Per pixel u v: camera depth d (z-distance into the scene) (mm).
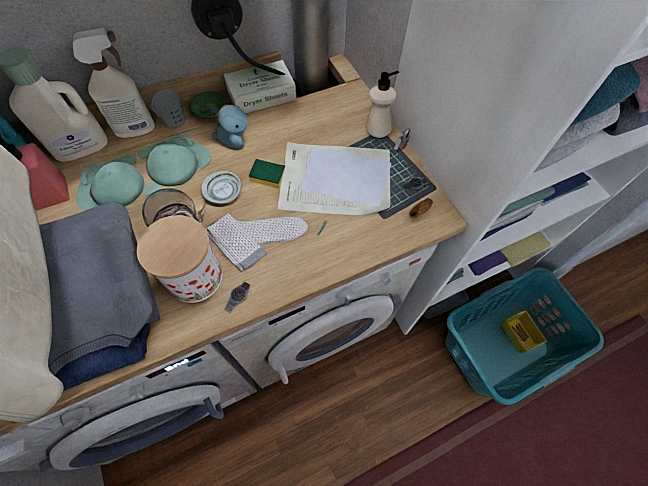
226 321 821
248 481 1453
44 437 891
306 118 1103
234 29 962
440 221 961
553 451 1542
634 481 1503
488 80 728
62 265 784
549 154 849
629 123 896
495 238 1178
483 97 756
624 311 1837
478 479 1485
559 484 1489
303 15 980
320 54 1082
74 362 742
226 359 1049
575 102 587
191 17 948
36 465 1043
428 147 998
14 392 443
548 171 868
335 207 965
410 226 950
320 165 1024
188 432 1521
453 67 802
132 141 1037
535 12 592
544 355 1718
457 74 799
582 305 1842
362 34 1090
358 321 1344
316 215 953
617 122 895
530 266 1751
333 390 1617
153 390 965
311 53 1070
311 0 945
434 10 791
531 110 665
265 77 1089
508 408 1606
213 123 1080
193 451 1491
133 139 1040
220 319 822
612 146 912
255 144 1050
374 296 1151
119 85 913
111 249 789
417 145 1043
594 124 792
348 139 1073
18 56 791
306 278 874
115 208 829
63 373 731
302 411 1574
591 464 1526
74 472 1290
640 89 838
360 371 1657
